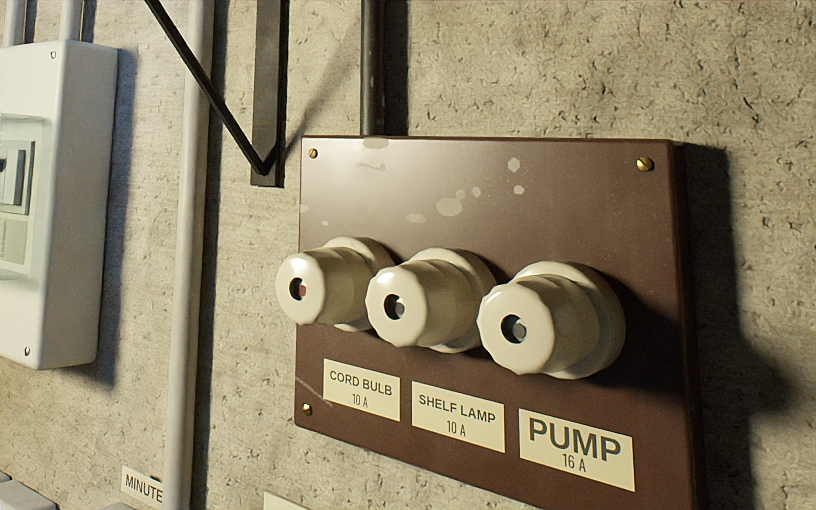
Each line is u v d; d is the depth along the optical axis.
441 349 0.414
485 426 0.407
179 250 0.585
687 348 0.354
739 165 0.368
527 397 0.395
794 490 0.334
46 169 0.652
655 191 0.371
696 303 0.371
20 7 0.813
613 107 0.411
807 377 0.338
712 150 0.377
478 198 0.431
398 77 0.504
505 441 0.399
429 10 0.497
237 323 0.562
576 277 0.373
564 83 0.431
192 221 0.586
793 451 0.337
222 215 0.590
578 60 0.427
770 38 0.368
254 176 0.567
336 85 0.537
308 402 0.484
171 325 0.607
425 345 0.397
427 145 0.458
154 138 0.658
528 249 0.407
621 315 0.369
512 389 0.401
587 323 0.354
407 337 0.382
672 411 0.351
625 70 0.410
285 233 0.546
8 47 0.733
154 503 0.586
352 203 0.486
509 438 0.398
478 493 0.425
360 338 0.466
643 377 0.361
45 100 0.671
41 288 0.630
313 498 0.495
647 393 0.359
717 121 0.377
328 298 0.421
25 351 0.626
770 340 0.349
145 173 0.659
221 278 0.580
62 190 0.649
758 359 0.351
